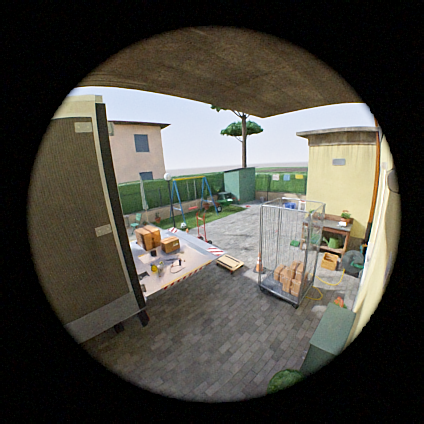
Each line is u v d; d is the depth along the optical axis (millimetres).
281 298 2872
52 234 1102
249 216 7658
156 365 1859
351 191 3625
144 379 1649
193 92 746
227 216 7865
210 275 3690
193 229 6518
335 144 3639
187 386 1601
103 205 1378
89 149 1226
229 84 685
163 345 2150
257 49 433
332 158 3763
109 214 1426
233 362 1882
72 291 1241
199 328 2417
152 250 3197
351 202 3677
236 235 5694
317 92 746
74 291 1254
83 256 1297
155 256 2966
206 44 406
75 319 1255
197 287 3337
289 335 2160
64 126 1049
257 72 583
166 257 2905
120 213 1501
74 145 1137
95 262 1378
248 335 2244
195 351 2058
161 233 4031
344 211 3643
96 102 1193
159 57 447
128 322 2530
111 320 1528
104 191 1367
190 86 681
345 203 3786
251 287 3228
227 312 2687
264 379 1622
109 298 1502
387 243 796
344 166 3615
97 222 1358
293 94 795
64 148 1086
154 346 2131
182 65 512
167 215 8274
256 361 1864
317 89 709
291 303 2732
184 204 8853
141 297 1774
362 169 3336
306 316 2429
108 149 1337
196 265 2615
